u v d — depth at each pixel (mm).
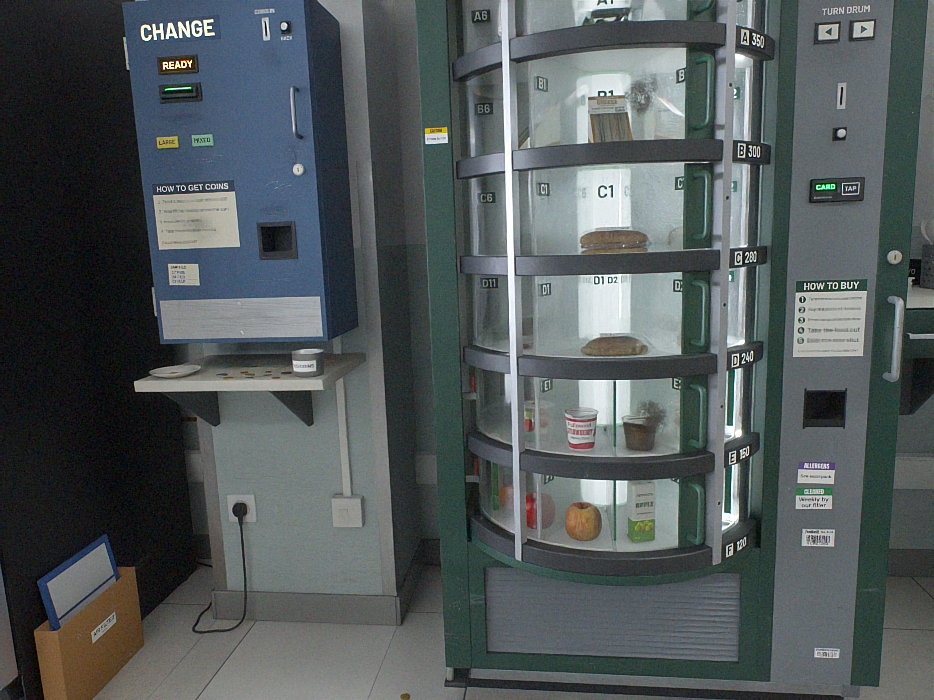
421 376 2280
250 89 1550
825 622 1473
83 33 1856
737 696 1638
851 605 1460
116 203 1985
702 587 1507
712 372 1285
